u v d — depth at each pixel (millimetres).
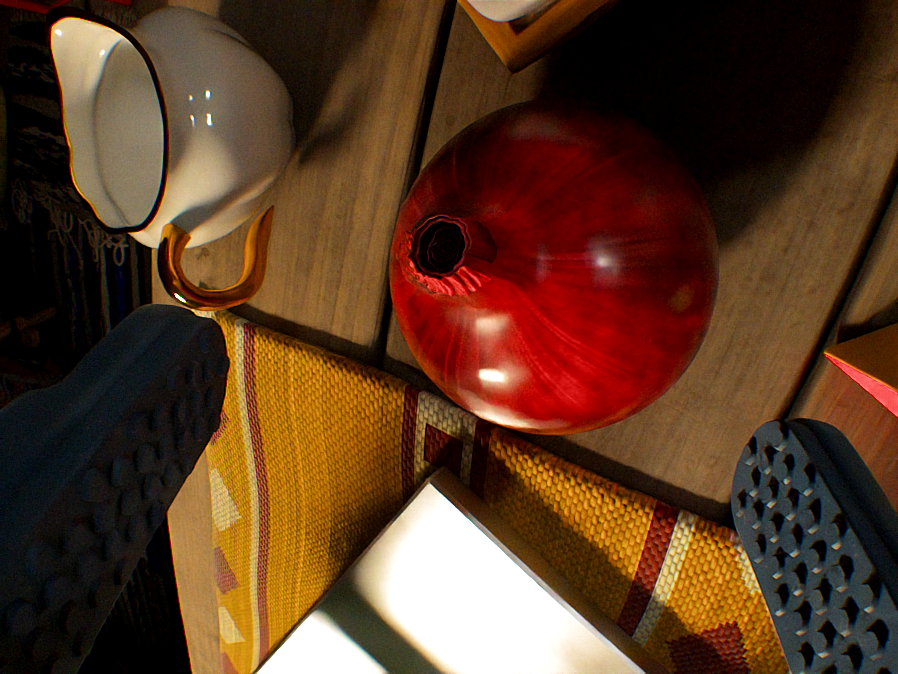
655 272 99
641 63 137
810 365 144
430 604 220
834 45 112
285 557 288
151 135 200
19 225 1893
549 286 100
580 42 143
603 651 185
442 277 88
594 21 132
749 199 136
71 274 1753
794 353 142
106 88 176
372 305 207
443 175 112
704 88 132
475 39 156
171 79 139
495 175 103
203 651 415
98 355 52
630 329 101
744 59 124
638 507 176
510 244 96
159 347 56
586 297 99
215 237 178
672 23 130
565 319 101
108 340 55
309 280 219
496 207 100
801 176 127
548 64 149
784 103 123
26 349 1742
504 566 193
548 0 110
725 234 142
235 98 149
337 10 174
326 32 179
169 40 142
